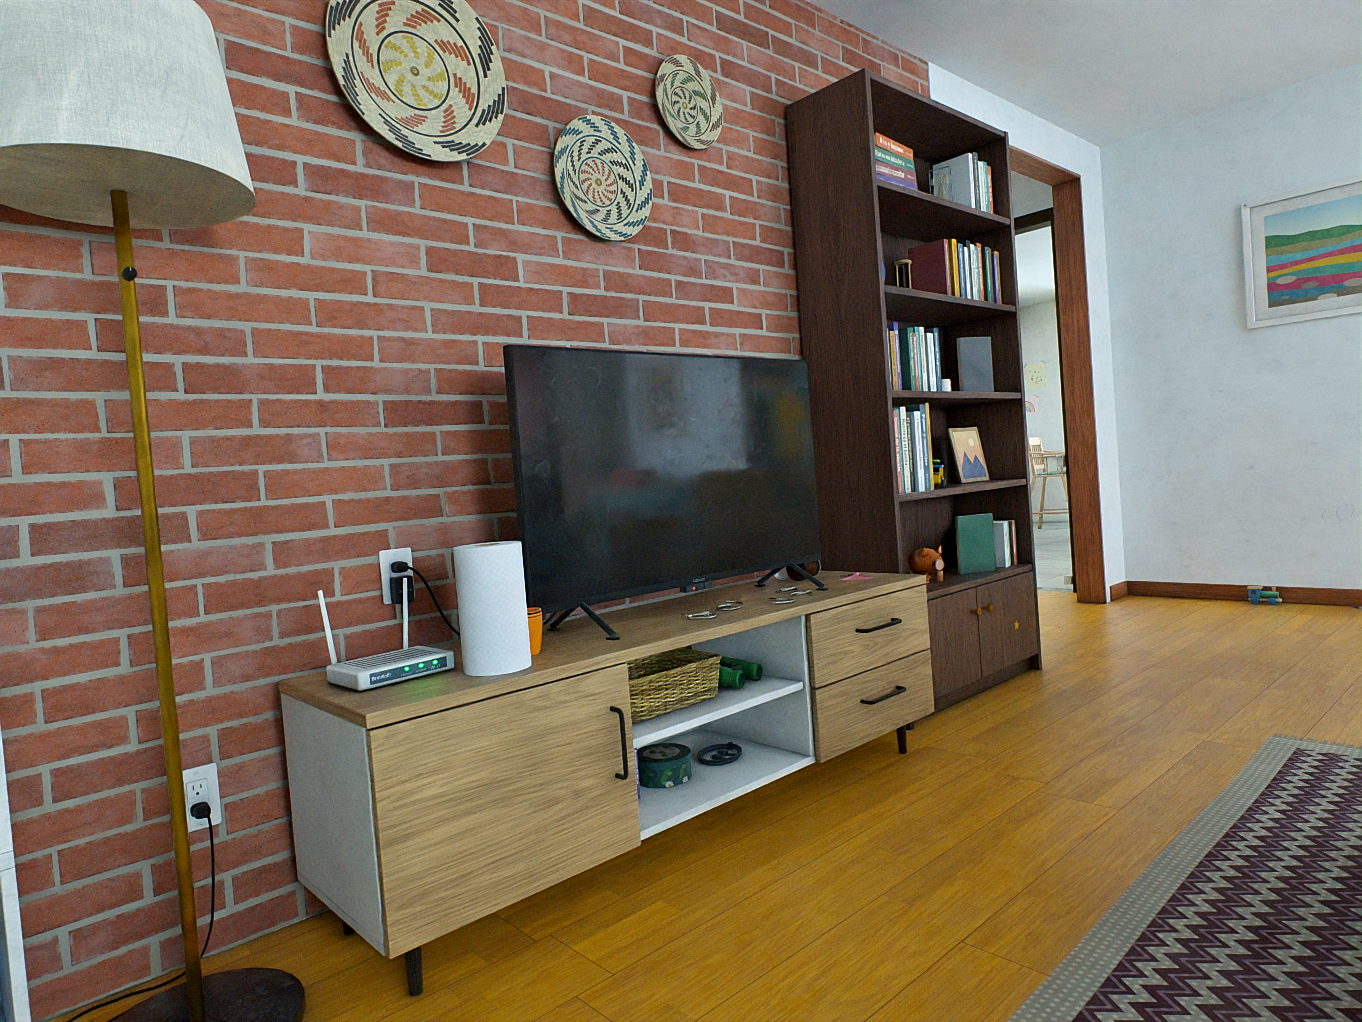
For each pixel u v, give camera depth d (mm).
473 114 1978
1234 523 4194
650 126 2389
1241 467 4153
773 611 1964
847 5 2923
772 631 2116
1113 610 4197
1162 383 4383
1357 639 3272
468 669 1532
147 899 1527
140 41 1184
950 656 2758
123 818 1504
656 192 2395
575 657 1617
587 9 2248
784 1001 1324
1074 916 1501
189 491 1587
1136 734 2404
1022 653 3091
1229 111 4076
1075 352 4394
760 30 2710
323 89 1777
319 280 1760
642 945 1514
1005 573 3030
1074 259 4361
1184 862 1655
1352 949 1341
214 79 1289
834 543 2747
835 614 2101
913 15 3023
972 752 2360
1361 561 3838
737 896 1662
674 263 2432
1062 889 1595
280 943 1616
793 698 2082
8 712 1402
